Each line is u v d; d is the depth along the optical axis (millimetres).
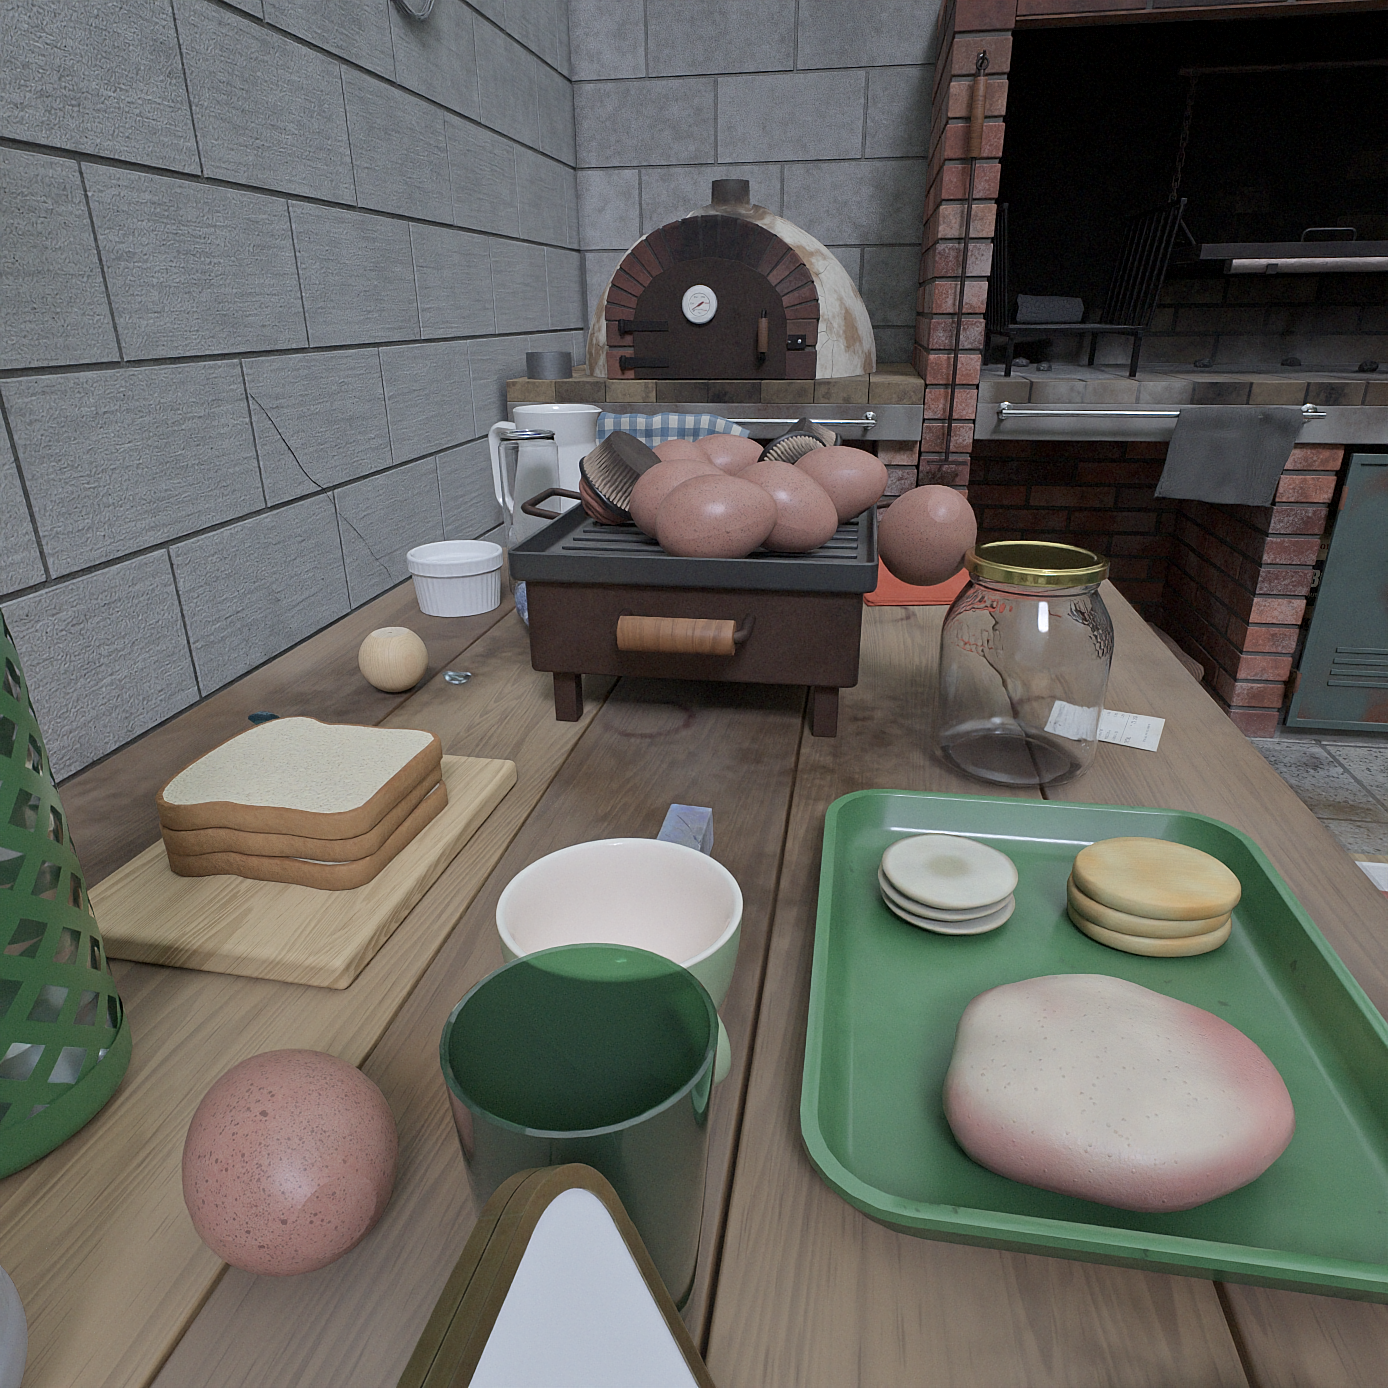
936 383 2187
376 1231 301
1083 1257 281
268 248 1411
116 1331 273
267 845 450
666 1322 186
